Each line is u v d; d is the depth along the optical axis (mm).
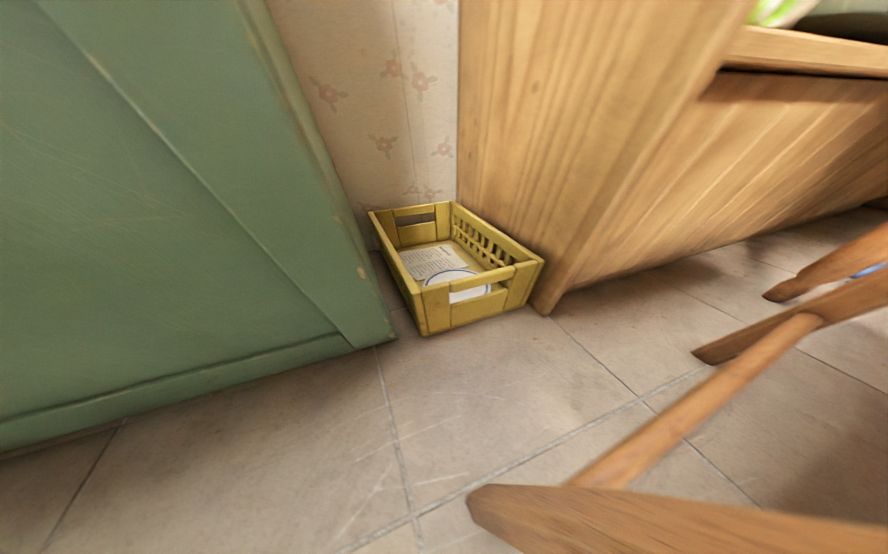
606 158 243
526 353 393
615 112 220
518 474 264
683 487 254
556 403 327
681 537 58
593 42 217
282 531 230
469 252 616
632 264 480
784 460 273
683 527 61
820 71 227
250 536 227
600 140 242
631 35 191
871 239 365
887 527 229
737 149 297
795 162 384
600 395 335
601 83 223
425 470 268
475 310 409
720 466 269
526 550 130
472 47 366
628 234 371
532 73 286
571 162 281
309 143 143
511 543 149
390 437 294
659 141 203
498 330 434
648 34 182
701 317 457
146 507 244
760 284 539
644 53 188
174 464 273
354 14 338
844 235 735
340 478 262
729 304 486
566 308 479
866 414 312
